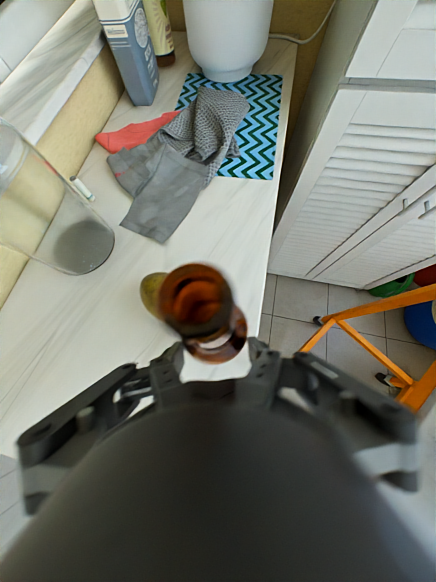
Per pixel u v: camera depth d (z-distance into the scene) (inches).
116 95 18.53
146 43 15.69
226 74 17.63
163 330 11.22
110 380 3.71
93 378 10.60
